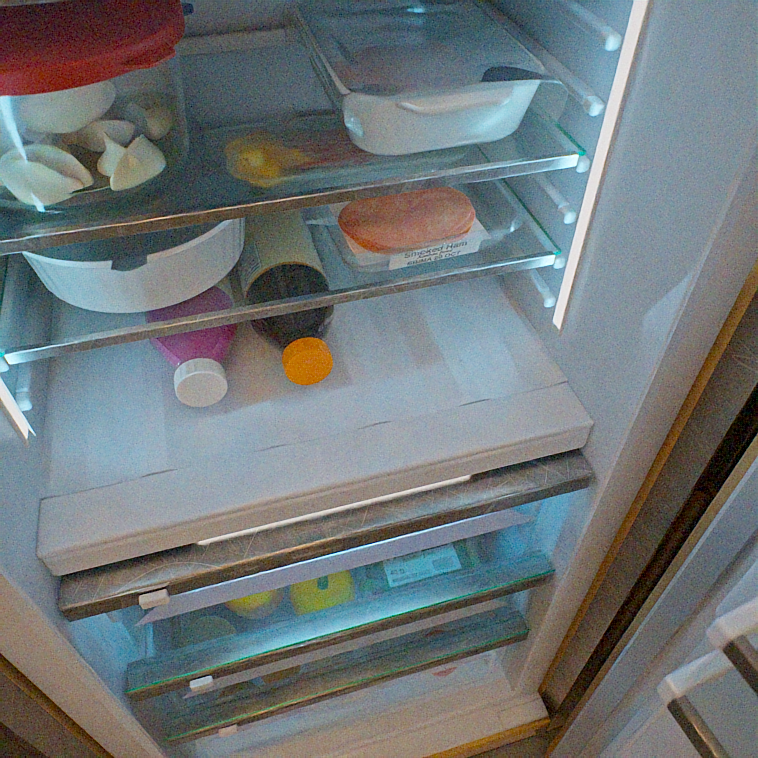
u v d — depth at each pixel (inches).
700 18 14.68
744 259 16.67
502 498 22.86
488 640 33.35
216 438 22.73
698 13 14.71
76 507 20.49
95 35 15.69
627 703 26.82
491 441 22.29
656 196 17.35
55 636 20.06
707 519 21.14
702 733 13.45
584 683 39.17
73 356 25.20
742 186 14.79
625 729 26.72
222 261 20.58
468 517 23.19
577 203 21.16
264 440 22.29
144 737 27.72
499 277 28.32
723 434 19.69
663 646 22.79
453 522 23.14
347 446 22.13
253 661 26.65
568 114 20.61
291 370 22.64
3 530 17.57
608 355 21.21
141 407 23.31
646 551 25.23
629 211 18.60
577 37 19.32
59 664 21.41
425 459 21.79
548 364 24.79
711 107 14.89
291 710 31.90
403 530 22.54
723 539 18.31
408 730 38.27
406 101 17.57
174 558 21.17
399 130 18.58
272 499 20.78
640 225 18.25
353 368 24.60
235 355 25.15
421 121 18.53
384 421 22.90
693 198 16.03
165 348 22.72
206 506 20.52
